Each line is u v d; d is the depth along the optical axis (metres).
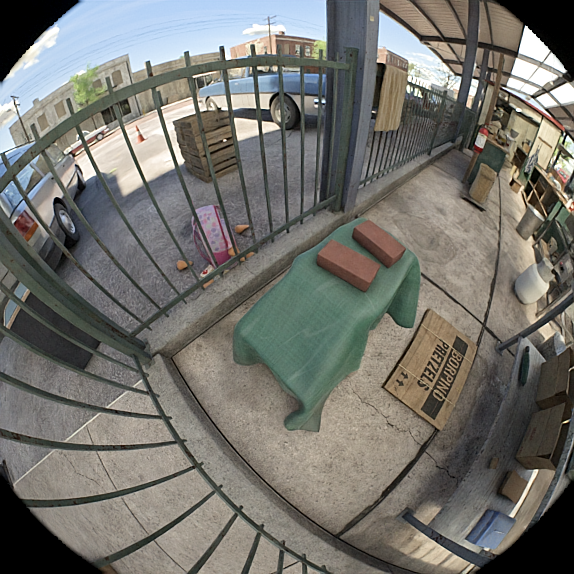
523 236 1.628
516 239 1.634
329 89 0.960
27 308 0.259
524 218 1.538
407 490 0.587
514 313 1.094
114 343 0.690
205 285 1.294
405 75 0.954
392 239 0.735
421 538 0.342
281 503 0.595
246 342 0.811
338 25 0.574
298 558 0.286
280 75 0.590
